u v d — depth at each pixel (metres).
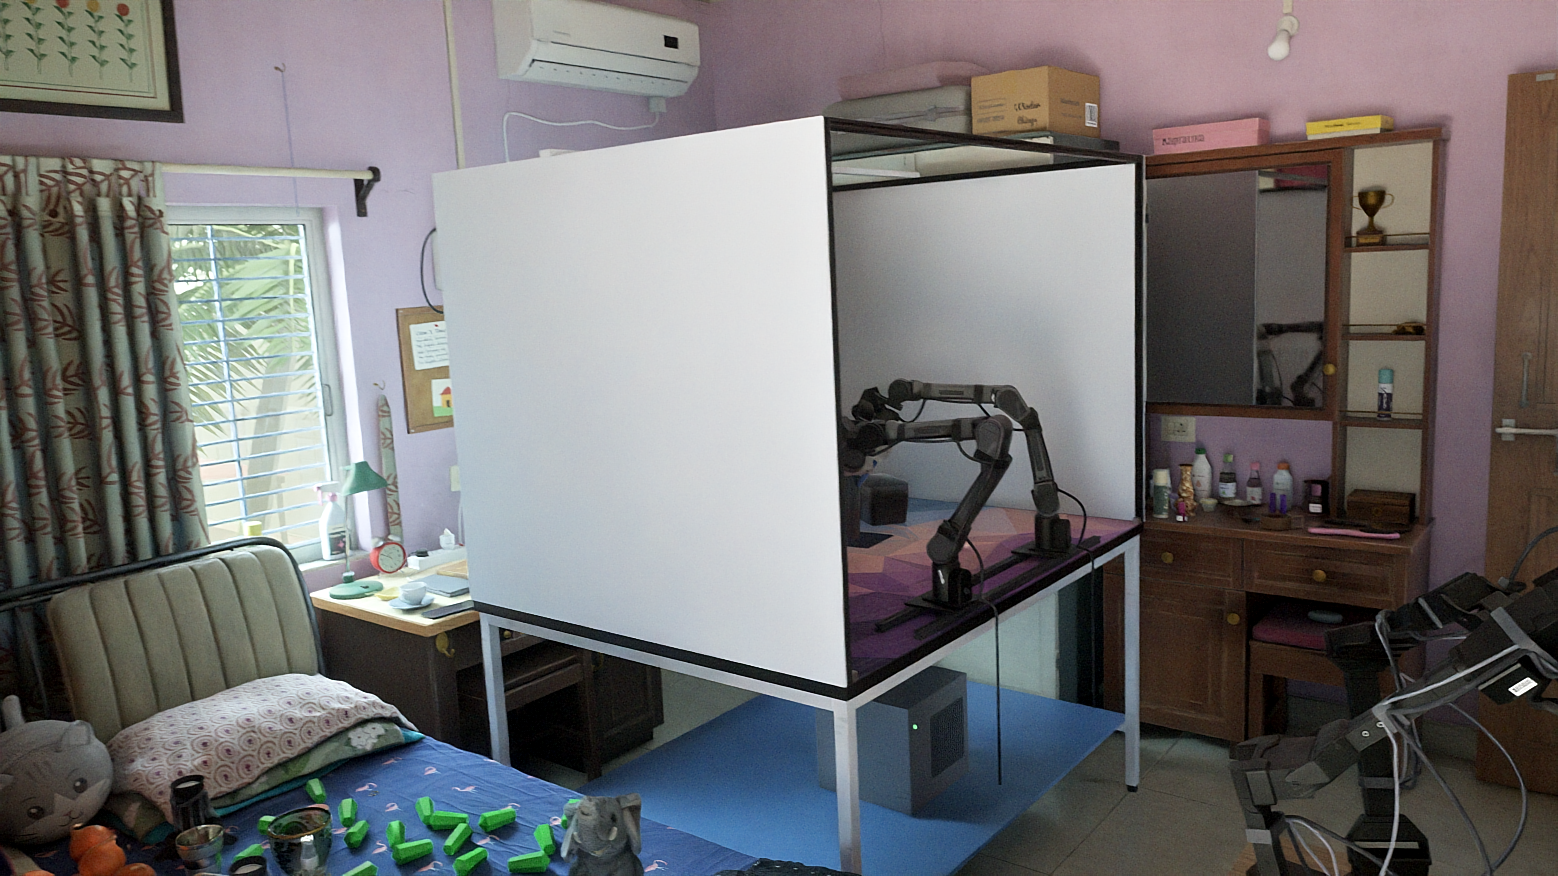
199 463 3.194
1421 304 3.355
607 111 4.417
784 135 2.002
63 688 2.901
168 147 3.138
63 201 2.857
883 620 2.419
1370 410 3.481
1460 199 3.275
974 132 3.676
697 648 2.329
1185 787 3.378
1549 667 1.054
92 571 2.842
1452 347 3.342
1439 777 1.117
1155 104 3.765
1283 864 1.252
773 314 2.077
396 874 2.208
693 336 2.208
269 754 2.570
